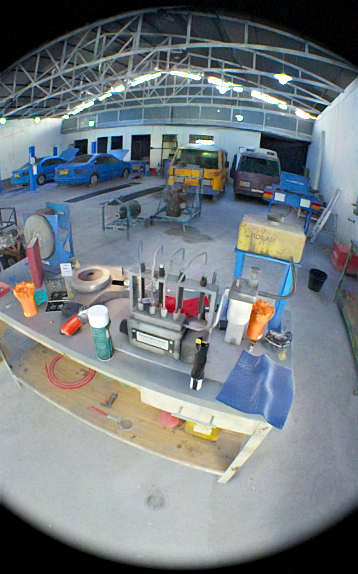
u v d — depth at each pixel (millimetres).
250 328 918
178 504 956
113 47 6060
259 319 861
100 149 13575
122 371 757
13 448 1053
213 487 1055
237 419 717
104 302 1073
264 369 766
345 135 4373
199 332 792
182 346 764
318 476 1039
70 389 1348
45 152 12515
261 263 3632
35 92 7487
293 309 2634
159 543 731
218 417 742
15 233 2335
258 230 825
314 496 920
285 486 1020
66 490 923
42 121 11129
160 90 10161
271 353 865
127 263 3326
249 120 9727
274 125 9443
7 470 904
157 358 810
